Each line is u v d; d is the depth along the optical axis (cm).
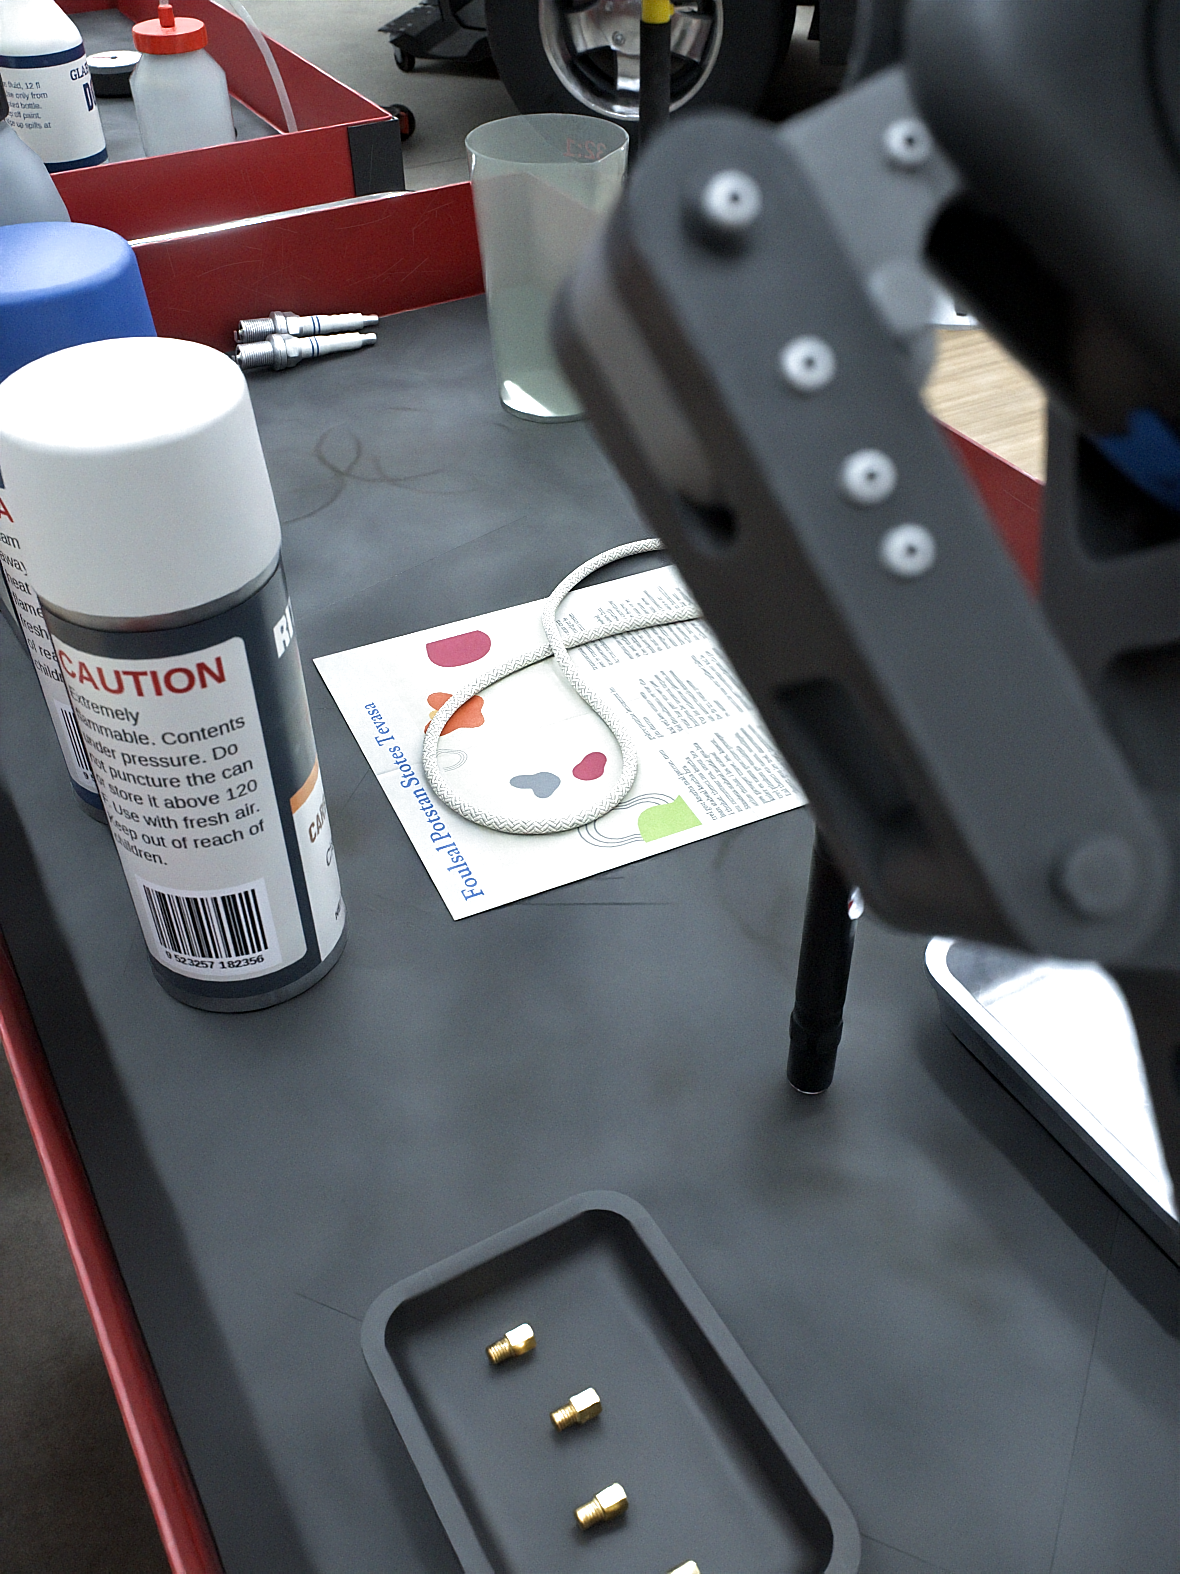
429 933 48.5
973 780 9.2
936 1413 35.9
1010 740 9.2
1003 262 11.1
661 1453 34.9
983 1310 37.9
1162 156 9.6
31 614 47.2
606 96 327.1
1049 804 9.3
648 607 63.2
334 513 69.7
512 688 58.8
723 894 49.7
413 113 401.0
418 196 85.0
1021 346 11.1
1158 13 9.6
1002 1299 38.2
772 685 10.7
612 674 59.4
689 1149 41.8
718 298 8.8
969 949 44.6
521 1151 41.9
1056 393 11.3
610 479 72.0
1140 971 10.7
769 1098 43.2
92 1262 35.9
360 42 459.6
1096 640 11.6
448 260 88.2
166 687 37.7
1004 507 60.0
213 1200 40.8
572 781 54.3
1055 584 12.2
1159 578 10.8
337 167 96.3
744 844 51.6
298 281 84.3
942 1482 34.6
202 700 38.2
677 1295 36.5
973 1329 37.5
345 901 49.7
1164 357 10.1
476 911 49.2
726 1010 45.8
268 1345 37.5
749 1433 34.5
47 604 36.9
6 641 61.9
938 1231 39.7
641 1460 34.8
